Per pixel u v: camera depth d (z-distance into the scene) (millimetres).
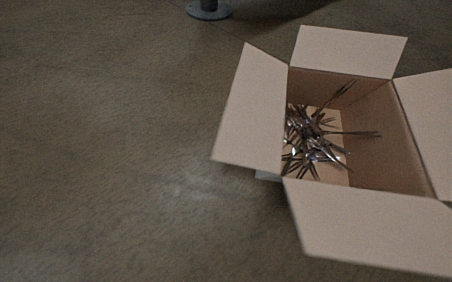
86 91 454
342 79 338
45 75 476
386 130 303
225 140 196
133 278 270
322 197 187
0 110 412
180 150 382
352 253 131
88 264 276
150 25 620
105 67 502
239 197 338
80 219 307
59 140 381
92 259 279
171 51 552
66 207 315
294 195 184
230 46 580
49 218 305
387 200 195
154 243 294
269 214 325
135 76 489
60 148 371
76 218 307
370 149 326
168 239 298
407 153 258
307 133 373
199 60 537
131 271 274
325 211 167
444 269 128
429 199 207
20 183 332
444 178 216
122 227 303
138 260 281
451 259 136
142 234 300
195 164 367
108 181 342
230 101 221
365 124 354
